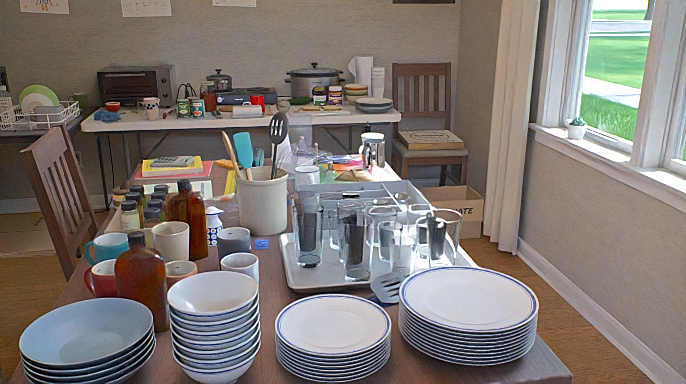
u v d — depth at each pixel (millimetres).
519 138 3124
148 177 2188
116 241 1447
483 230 3557
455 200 3499
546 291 2948
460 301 1166
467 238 3592
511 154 3165
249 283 1045
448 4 4069
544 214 3077
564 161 2856
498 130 3353
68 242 1888
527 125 3061
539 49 3040
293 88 3812
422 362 1099
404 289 1181
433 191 3748
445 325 1050
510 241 3306
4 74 3568
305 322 1118
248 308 985
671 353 2186
